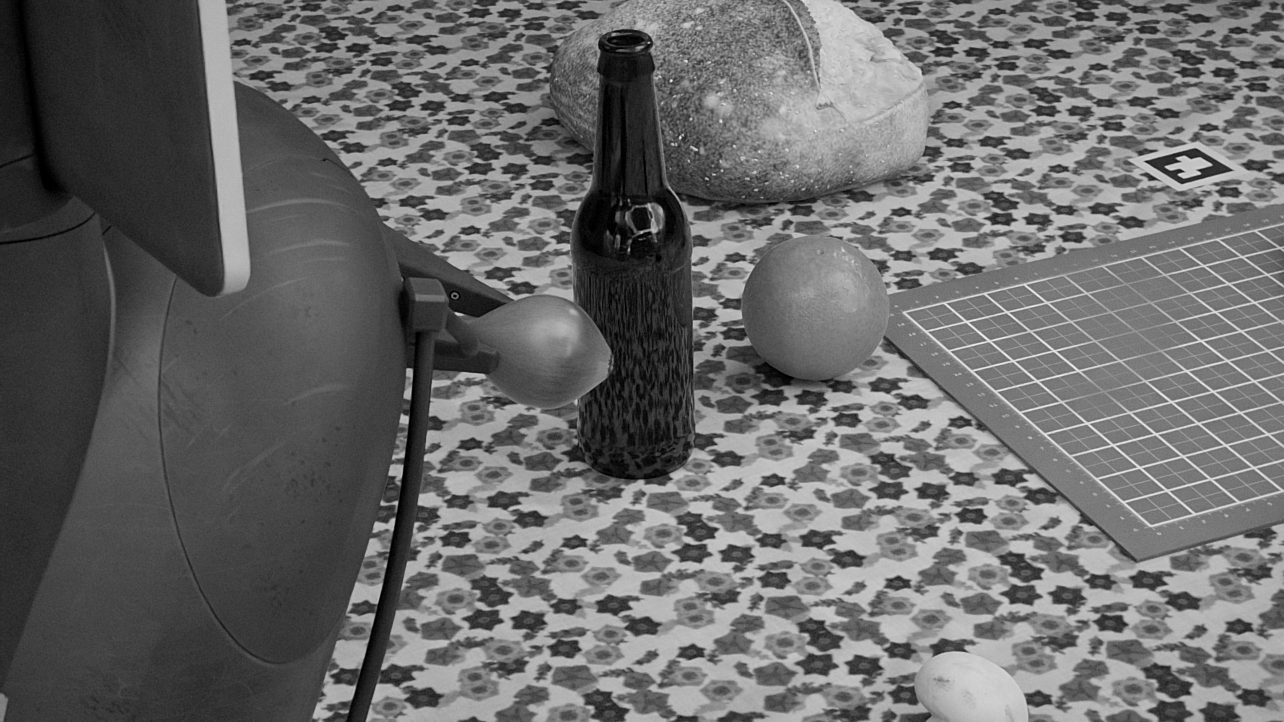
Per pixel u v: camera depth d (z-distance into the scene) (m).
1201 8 2.141
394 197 1.909
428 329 0.951
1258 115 1.983
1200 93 2.016
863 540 1.548
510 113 2.015
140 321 0.913
